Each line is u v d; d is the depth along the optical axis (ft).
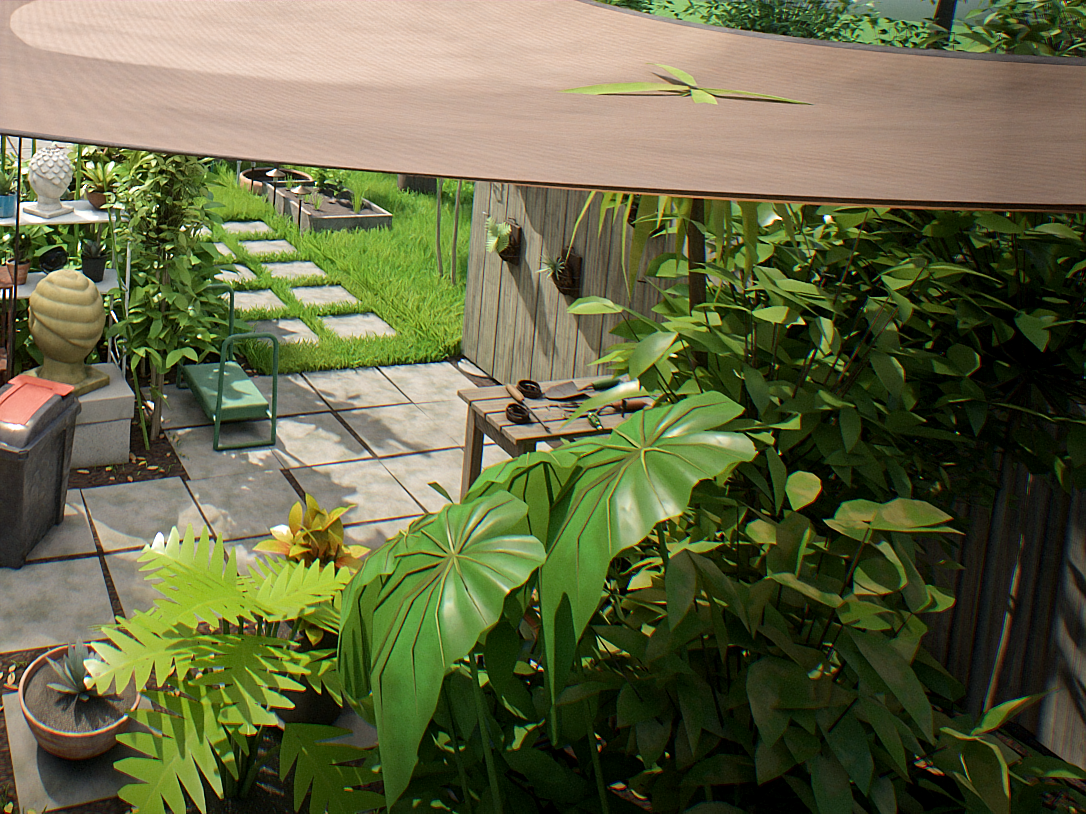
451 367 16.739
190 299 13.505
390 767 5.378
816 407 6.249
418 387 15.913
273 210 24.788
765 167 3.398
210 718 6.539
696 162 3.504
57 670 8.608
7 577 10.747
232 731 6.441
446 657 5.135
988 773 4.591
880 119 6.042
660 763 6.414
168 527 11.804
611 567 8.347
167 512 12.110
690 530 7.127
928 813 5.235
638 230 7.445
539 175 2.869
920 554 10.128
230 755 6.281
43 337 12.855
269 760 7.394
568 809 6.460
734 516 5.750
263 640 6.813
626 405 10.231
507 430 9.697
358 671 6.660
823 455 6.367
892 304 8.006
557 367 14.659
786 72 8.044
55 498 11.649
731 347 6.738
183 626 7.182
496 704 6.896
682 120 6.184
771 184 2.986
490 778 5.604
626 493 5.224
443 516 6.001
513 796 6.195
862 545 5.123
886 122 5.859
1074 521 8.818
